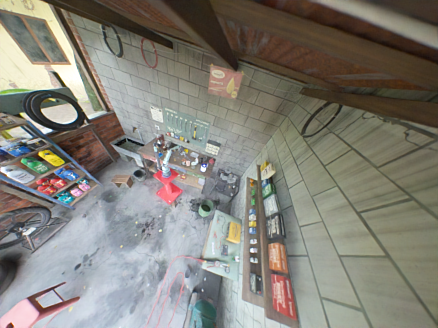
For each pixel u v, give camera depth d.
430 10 0.135
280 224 0.788
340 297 0.492
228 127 1.918
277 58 0.709
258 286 0.820
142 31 0.961
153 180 2.672
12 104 1.218
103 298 1.400
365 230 0.490
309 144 0.983
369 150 0.573
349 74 0.557
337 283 0.516
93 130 2.062
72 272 1.479
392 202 0.449
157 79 1.680
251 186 1.593
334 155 0.738
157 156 1.639
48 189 1.555
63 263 1.512
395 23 0.165
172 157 2.223
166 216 2.208
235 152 2.263
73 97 1.647
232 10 0.297
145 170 2.814
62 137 1.684
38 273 1.412
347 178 0.623
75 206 1.971
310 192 0.810
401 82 0.460
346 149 0.680
